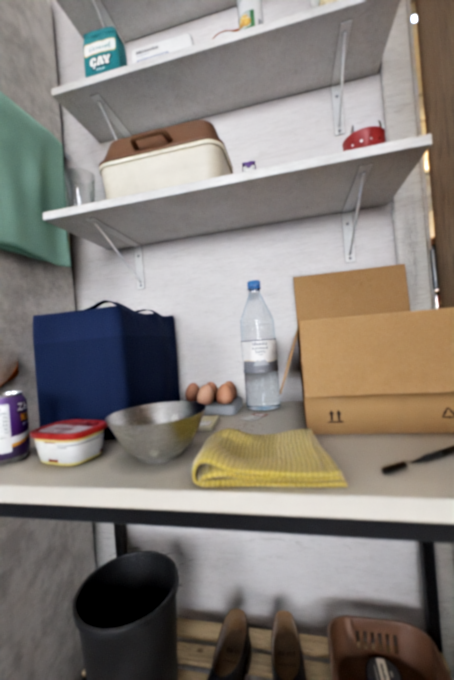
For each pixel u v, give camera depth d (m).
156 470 0.440
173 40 0.775
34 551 0.760
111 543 0.977
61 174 0.865
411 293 0.766
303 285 0.807
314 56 0.721
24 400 0.545
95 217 0.718
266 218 0.808
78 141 0.983
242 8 0.695
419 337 0.488
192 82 0.766
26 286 0.799
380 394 0.475
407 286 0.750
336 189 0.676
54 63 0.969
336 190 0.680
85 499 0.402
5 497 0.431
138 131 0.923
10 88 0.800
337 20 0.642
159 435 0.434
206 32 0.885
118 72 0.729
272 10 0.843
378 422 0.516
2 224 0.664
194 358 0.907
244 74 0.755
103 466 0.471
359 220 0.801
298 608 0.850
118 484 0.404
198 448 0.517
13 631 0.691
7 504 0.459
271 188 0.647
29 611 0.733
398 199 0.770
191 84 0.771
